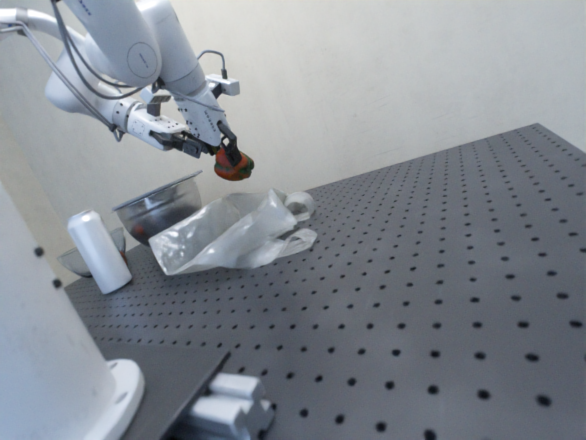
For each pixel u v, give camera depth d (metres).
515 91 0.669
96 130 1.303
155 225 0.809
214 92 0.598
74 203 1.584
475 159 0.515
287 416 0.189
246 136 1.001
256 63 0.896
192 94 0.553
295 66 0.852
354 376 0.197
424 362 0.186
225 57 0.930
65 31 0.375
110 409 0.185
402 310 0.238
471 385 0.161
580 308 0.177
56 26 0.551
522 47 0.638
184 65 0.508
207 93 0.554
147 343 0.360
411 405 0.164
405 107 0.774
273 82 0.896
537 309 0.188
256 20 0.851
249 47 0.887
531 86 0.655
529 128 0.558
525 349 0.167
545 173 0.360
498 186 0.378
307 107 0.881
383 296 0.265
